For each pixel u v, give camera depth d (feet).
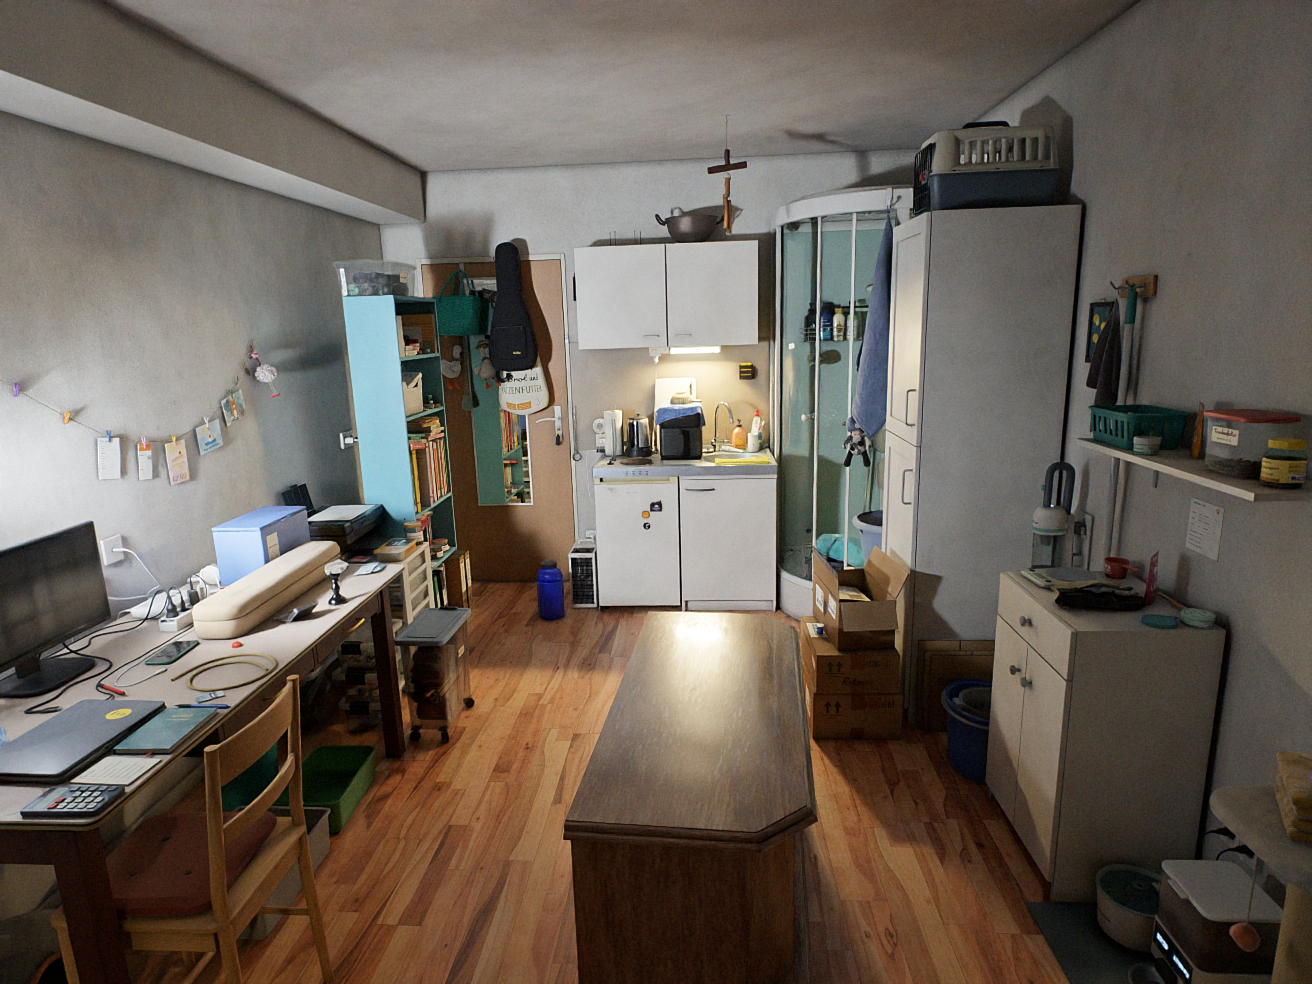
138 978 6.736
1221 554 6.754
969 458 9.705
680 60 9.206
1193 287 7.084
